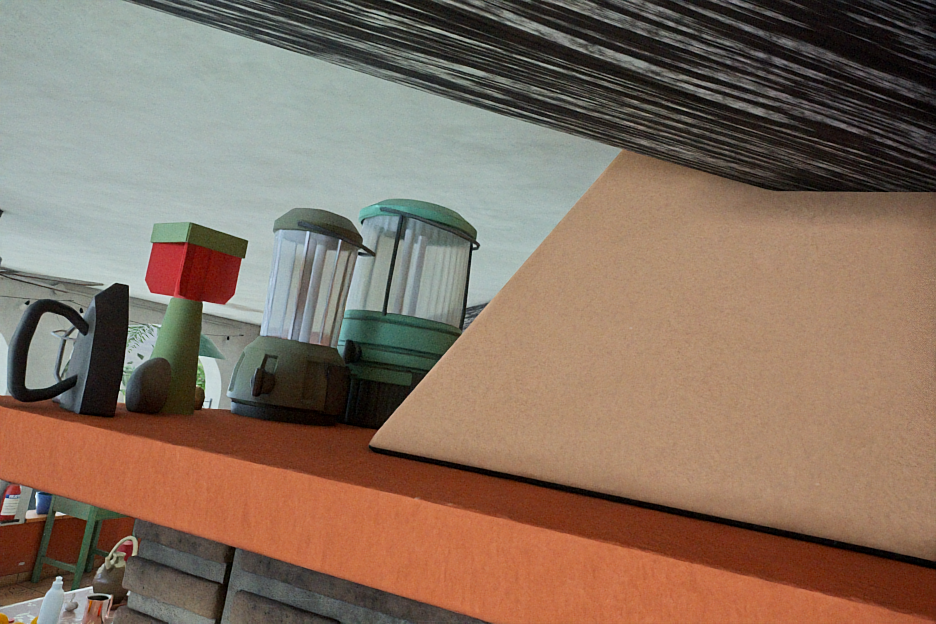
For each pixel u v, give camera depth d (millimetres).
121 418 565
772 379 545
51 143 1677
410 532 380
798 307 595
